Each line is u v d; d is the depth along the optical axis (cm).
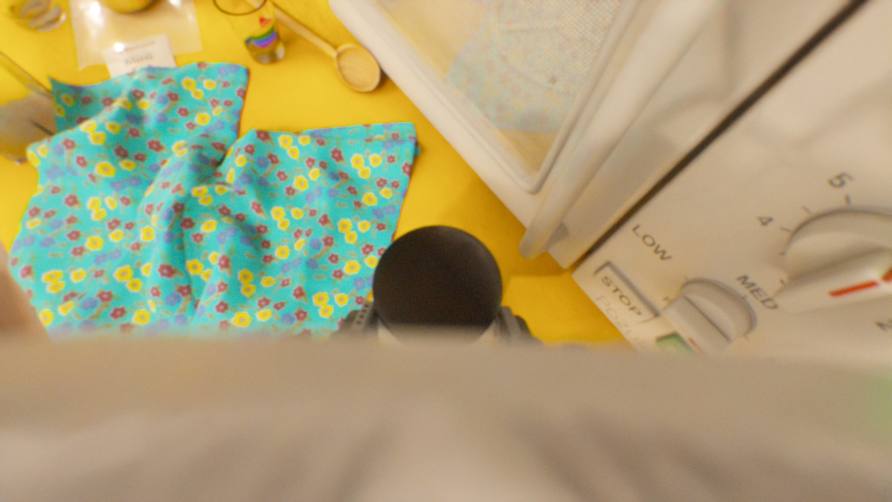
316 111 39.7
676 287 23.6
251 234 34.1
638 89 13.1
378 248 34.9
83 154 34.0
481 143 31.7
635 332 30.1
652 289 25.5
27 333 121.6
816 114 13.5
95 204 35.3
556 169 26.1
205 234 32.9
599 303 31.8
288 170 36.0
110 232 34.5
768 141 15.1
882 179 13.2
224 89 39.6
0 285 125.8
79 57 40.6
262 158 35.2
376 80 39.0
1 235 34.5
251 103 39.7
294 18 43.4
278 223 35.3
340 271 34.3
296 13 43.6
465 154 35.4
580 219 27.1
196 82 39.2
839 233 14.0
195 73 39.2
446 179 37.8
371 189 36.9
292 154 36.0
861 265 13.0
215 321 30.8
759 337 20.8
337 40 42.7
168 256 31.4
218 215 33.7
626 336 31.4
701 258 20.8
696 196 18.9
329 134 38.4
